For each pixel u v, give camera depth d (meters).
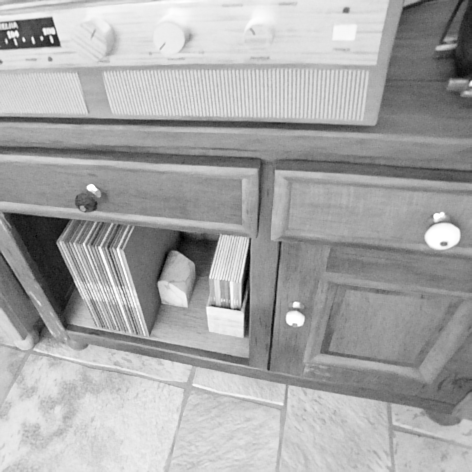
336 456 0.877
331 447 0.892
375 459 0.860
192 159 0.533
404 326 0.665
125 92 0.475
